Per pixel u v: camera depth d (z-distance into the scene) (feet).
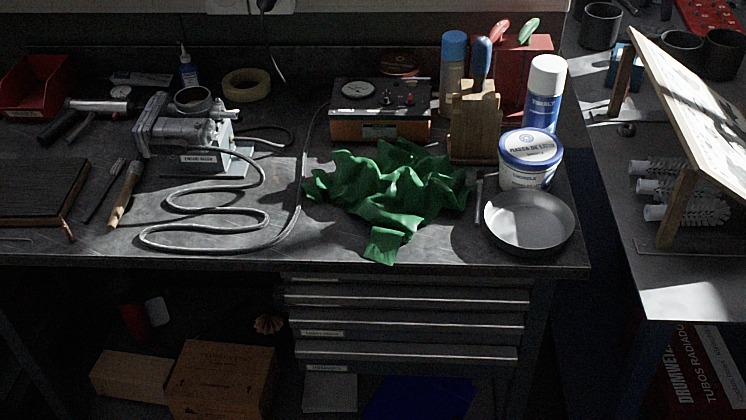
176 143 3.668
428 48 4.757
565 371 5.706
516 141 3.800
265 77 4.857
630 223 3.877
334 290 3.950
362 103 4.269
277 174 4.127
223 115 3.914
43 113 4.610
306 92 4.830
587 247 6.797
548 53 4.207
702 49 4.967
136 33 4.892
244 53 4.884
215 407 5.259
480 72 3.781
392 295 3.905
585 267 3.459
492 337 4.240
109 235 3.767
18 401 5.713
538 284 3.864
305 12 4.689
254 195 3.984
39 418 6.206
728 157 3.639
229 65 4.962
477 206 3.797
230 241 3.696
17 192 3.945
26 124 4.643
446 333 4.243
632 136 4.508
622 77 4.442
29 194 3.924
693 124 3.654
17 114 4.634
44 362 4.905
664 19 5.704
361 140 4.310
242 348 5.551
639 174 4.117
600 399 5.494
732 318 3.341
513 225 3.698
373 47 4.780
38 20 4.873
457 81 4.324
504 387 5.646
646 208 3.846
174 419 5.491
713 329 5.468
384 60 4.675
